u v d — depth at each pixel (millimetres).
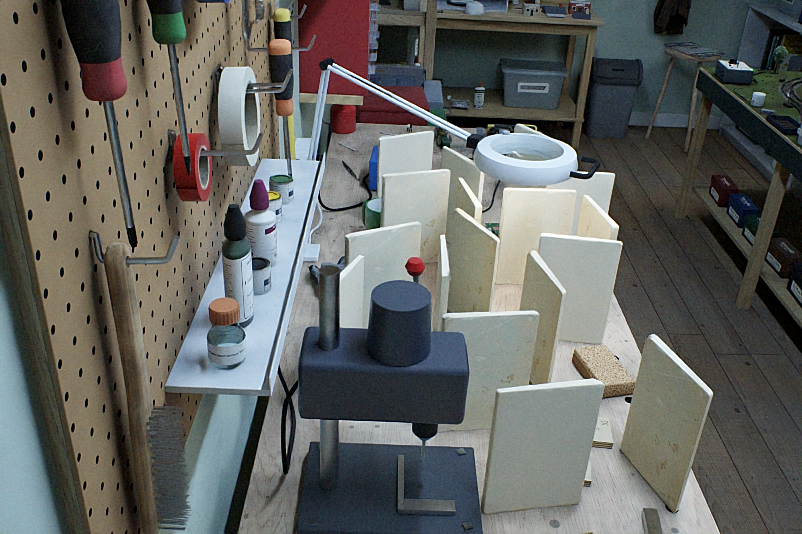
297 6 1749
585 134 5223
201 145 716
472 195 1506
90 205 529
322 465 1062
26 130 431
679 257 3747
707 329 3205
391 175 1573
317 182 1118
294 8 1699
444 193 1634
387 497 1071
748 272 3279
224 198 961
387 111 2673
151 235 669
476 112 4817
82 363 526
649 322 3231
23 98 425
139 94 621
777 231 3400
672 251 3798
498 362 1181
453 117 5399
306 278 1623
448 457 1145
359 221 1866
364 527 1023
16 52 415
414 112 1436
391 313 915
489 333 1152
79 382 522
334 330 955
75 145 499
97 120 535
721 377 2921
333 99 1851
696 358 3022
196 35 791
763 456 2553
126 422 623
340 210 1910
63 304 491
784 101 3346
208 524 1042
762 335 3184
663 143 5143
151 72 650
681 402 1055
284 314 817
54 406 512
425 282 1631
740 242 3513
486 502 1075
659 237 3925
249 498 1091
